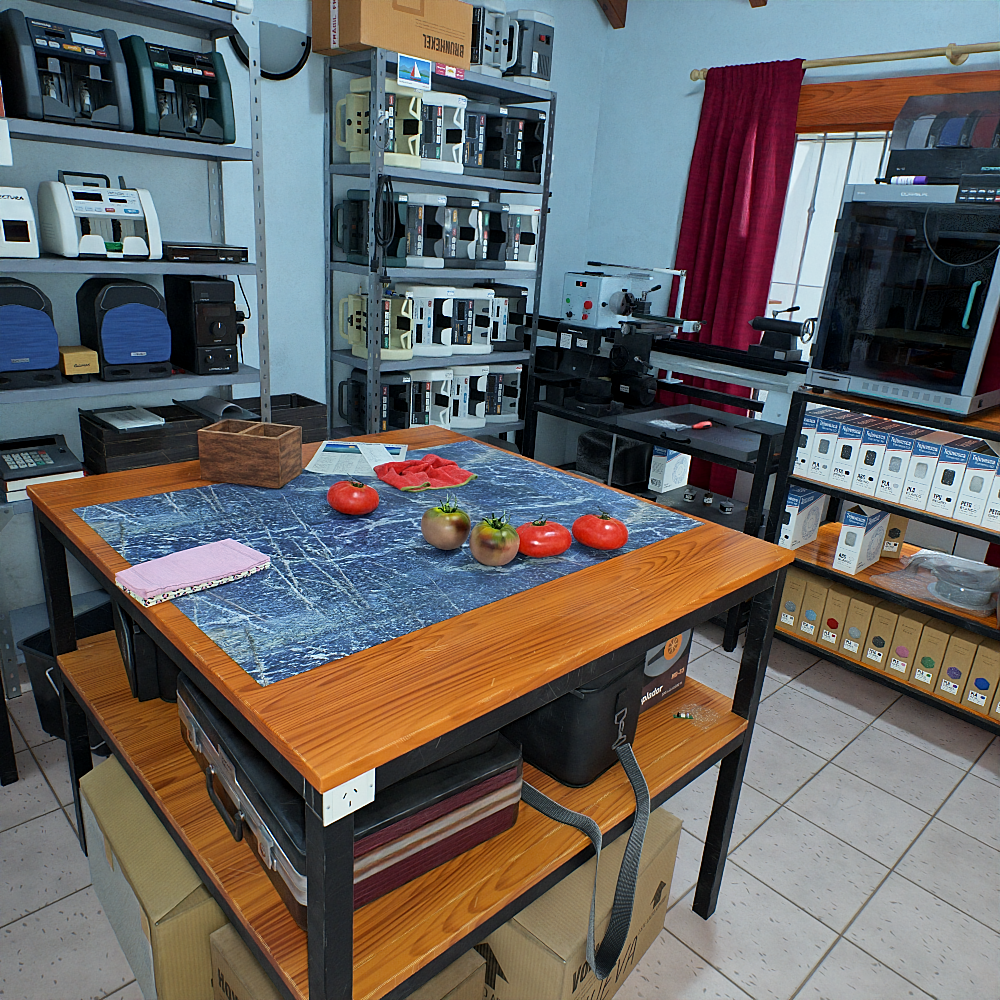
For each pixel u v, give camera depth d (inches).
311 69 110.03
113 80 84.26
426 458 71.43
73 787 70.18
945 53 104.77
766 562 56.55
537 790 53.10
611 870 59.11
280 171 111.19
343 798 33.11
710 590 51.33
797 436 102.25
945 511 91.92
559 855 47.78
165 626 42.40
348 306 119.62
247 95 105.07
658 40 139.25
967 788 90.27
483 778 45.93
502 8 115.51
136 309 91.54
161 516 56.74
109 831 59.50
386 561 52.01
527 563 53.30
